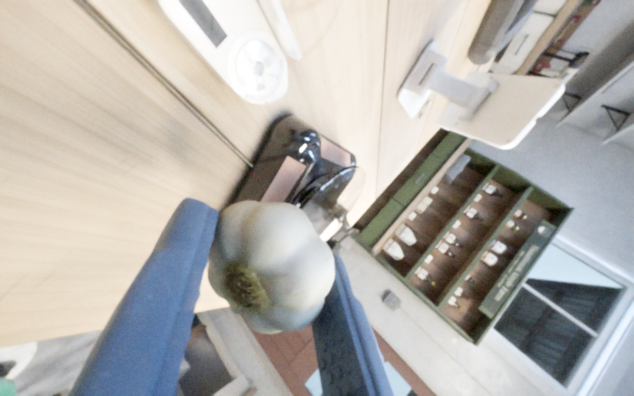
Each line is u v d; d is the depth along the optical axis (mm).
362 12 144
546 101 186
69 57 69
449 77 231
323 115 181
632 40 1420
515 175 1739
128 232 119
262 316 69
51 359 321
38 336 118
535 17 1173
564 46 1660
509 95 211
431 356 1580
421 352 1601
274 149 142
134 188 107
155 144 102
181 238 52
